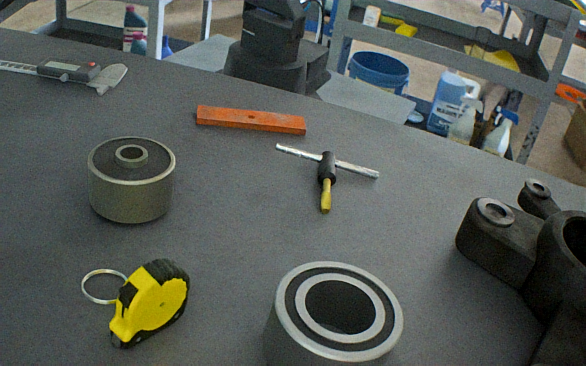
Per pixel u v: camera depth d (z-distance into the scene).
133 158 0.389
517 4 1.500
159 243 0.371
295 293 0.294
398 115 0.899
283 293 0.292
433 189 0.451
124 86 0.551
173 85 0.560
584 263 0.367
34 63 0.584
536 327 0.330
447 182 0.462
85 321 0.313
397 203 0.430
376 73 1.975
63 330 0.307
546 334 0.288
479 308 0.343
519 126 2.635
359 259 0.374
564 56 1.511
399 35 1.736
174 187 0.422
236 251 0.371
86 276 0.336
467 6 4.636
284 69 0.794
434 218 0.418
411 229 0.405
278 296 0.290
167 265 0.294
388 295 0.296
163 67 0.594
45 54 0.605
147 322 0.298
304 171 0.454
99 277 0.342
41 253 0.354
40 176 0.420
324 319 0.324
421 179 0.462
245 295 0.340
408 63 3.125
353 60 2.046
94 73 0.547
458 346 0.316
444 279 0.363
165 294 0.295
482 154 0.511
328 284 0.305
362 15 2.043
